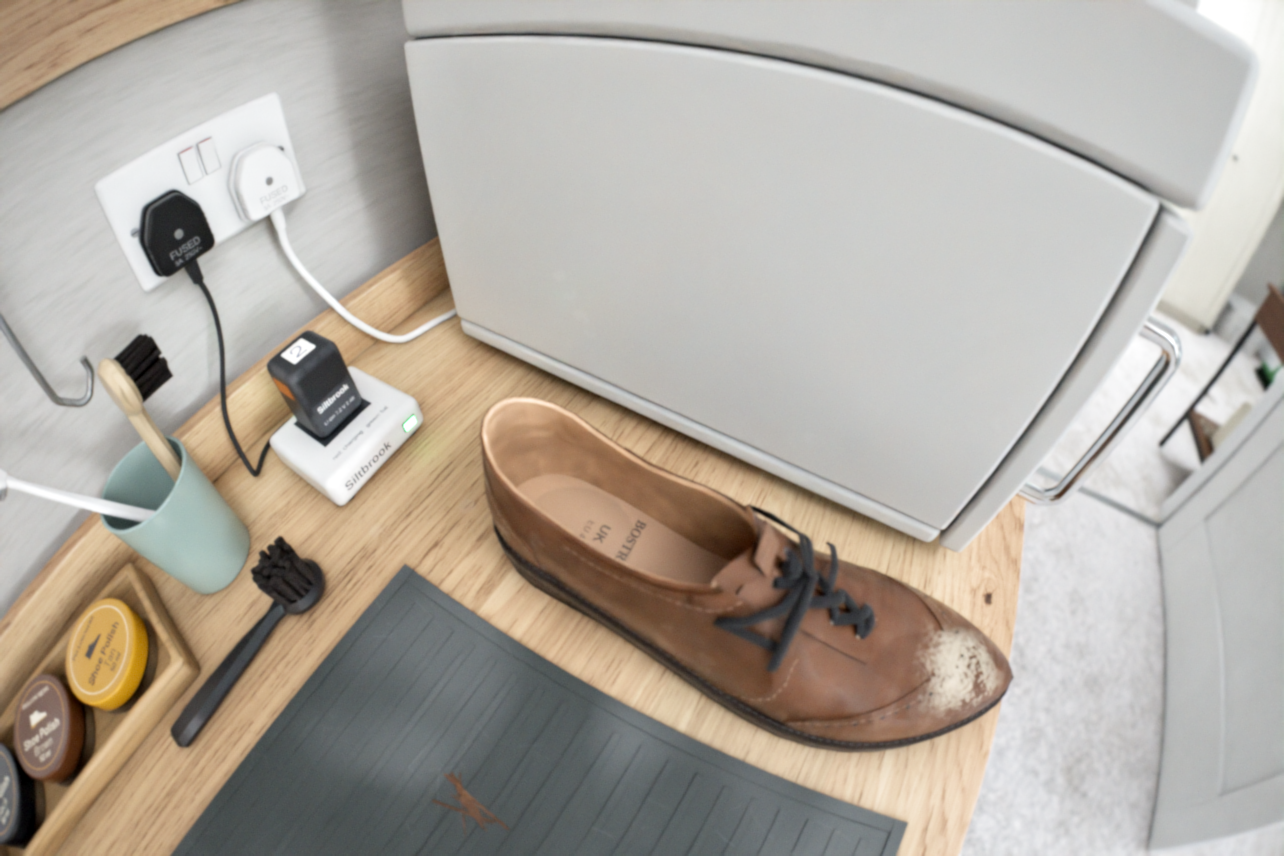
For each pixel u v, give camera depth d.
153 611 0.215
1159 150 0.105
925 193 0.169
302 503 0.306
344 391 0.307
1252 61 0.064
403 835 0.174
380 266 0.432
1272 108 1.019
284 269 0.343
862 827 0.182
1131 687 0.817
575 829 0.186
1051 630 0.965
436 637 0.250
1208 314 1.845
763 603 0.191
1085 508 1.209
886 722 0.193
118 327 0.232
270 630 0.236
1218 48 0.071
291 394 0.276
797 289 0.227
